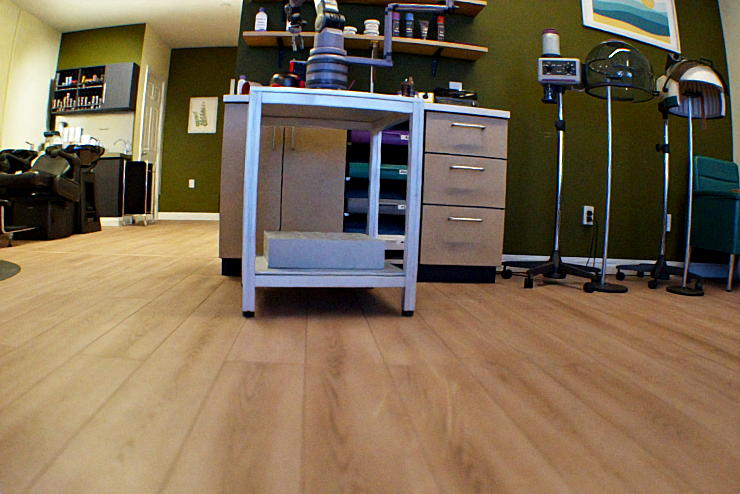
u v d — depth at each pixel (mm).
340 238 1907
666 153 2723
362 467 756
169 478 668
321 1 1896
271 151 2424
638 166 3118
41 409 815
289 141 2425
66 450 688
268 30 2819
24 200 3842
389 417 954
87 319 1504
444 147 2491
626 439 817
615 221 3148
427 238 2539
